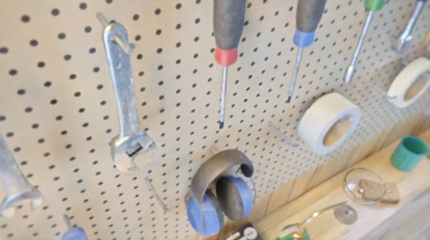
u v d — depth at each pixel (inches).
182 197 28.13
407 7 27.71
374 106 37.48
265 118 27.14
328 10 22.62
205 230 26.70
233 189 27.20
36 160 17.75
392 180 49.55
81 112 17.29
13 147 16.53
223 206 29.27
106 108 17.95
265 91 24.73
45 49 14.32
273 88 25.03
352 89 32.00
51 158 18.18
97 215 23.50
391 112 41.48
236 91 22.91
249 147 28.78
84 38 14.89
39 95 15.50
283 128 29.82
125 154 17.72
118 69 14.52
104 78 16.71
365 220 45.33
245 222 42.64
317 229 44.04
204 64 19.69
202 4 17.00
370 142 48.25
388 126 44.25
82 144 18.68
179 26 17.09
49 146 17.61
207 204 26.32
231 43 16.35
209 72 20.33
